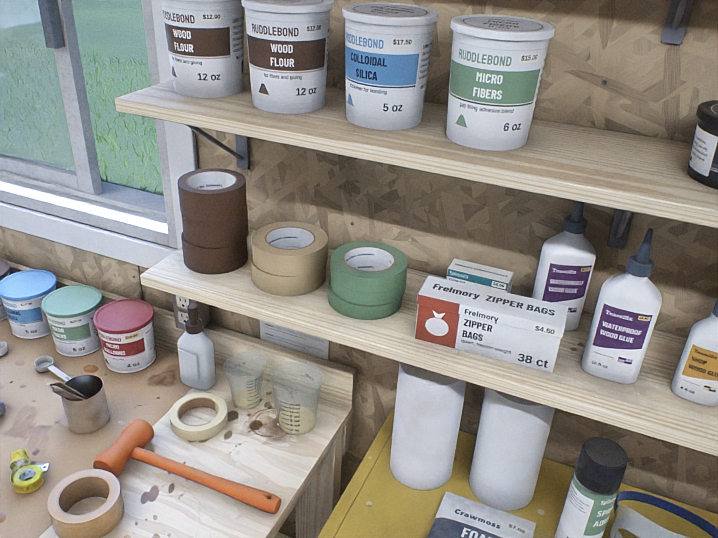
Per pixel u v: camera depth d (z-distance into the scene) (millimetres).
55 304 1381
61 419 1246
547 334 866
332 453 1295
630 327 835
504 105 769
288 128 839
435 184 1037
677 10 766
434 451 1067
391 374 1253
